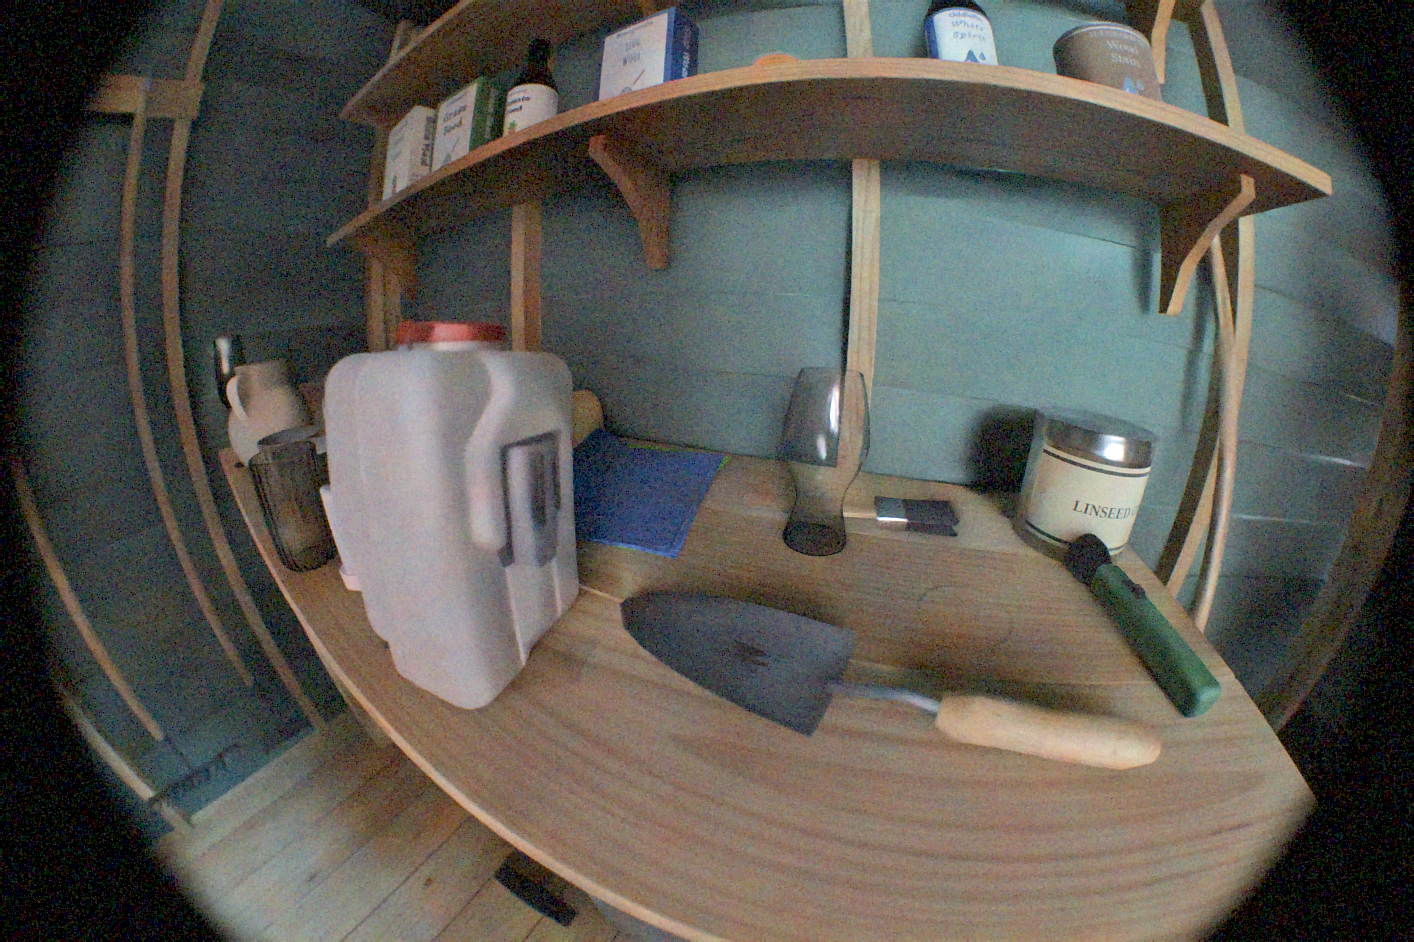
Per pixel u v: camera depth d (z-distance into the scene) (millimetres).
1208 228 210
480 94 477
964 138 317
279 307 608
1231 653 337
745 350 599
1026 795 109
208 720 357
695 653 222
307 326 688
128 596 254
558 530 225
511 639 177
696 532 369
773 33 452
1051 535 295
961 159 369
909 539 352
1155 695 130
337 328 771
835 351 551
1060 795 102
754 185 533
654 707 184
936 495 445
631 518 372
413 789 610
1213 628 357
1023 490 343
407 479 130
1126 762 94
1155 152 196
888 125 328
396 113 607
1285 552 273
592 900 439
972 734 138
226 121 339
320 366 741
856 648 225
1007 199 410
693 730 171
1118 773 98
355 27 508
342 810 471
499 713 165
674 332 634
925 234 464
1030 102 216
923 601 264
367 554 143
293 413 391
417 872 414
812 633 226
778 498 415
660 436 684
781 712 176
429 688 148
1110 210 350
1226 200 172
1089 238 373
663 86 307
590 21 470
